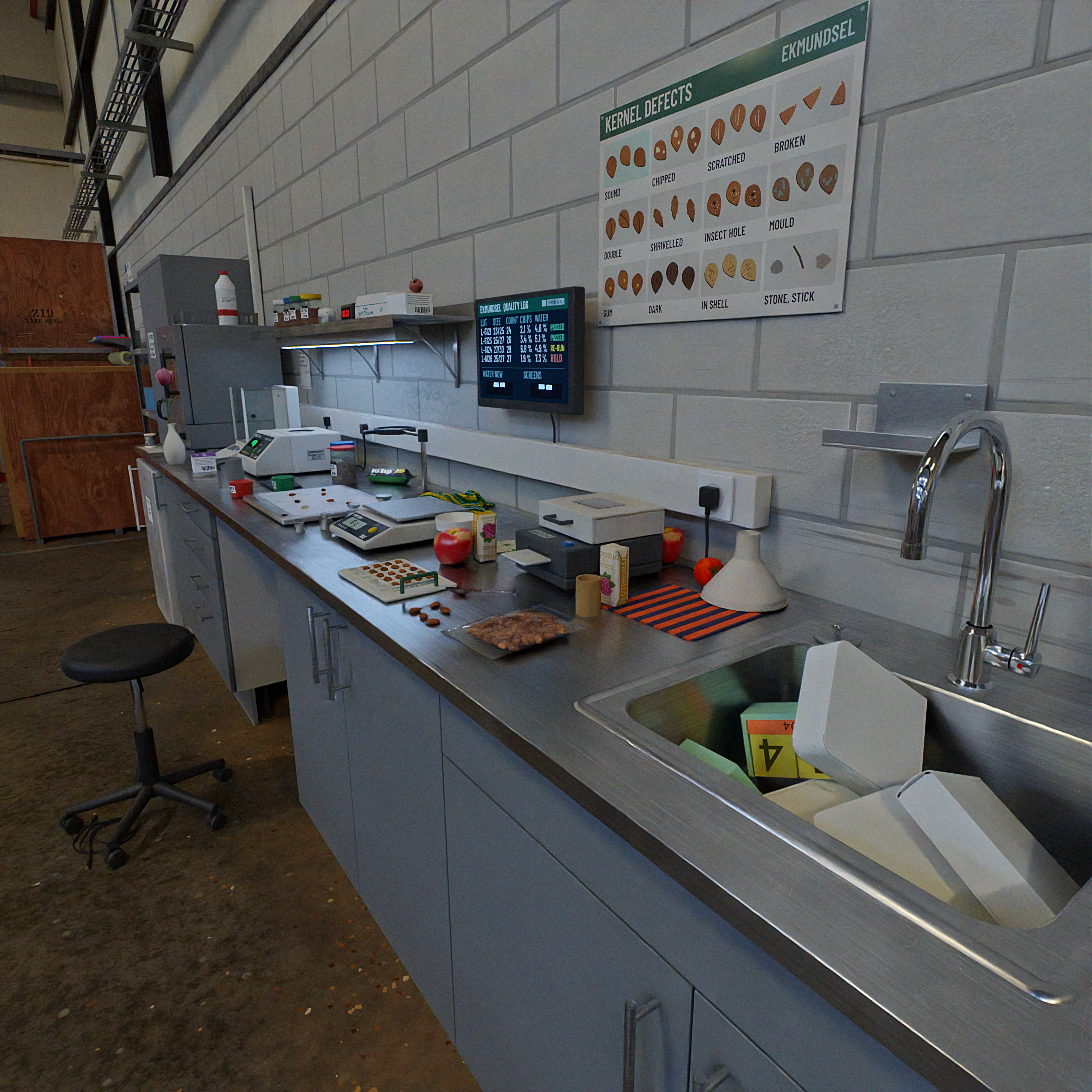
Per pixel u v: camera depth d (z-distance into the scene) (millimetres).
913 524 765
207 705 2844
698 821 668
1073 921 544
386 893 1453
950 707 913
